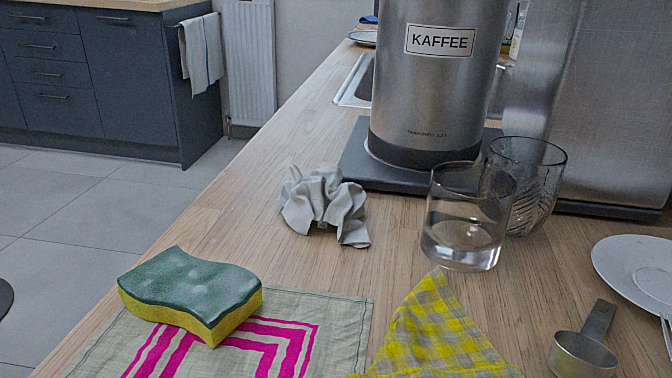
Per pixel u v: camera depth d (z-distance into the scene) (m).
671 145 0.500
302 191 0.505
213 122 2.942
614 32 0.457
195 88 2.515
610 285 0.420
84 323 0.377
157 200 2.333
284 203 0.543
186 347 0.356
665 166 0.512
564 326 0.397
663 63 0.463
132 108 2.500
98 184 2.455
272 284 0.427
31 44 2.420
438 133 0.584
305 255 0.470
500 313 0.407
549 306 0.418
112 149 2.731
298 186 0.505
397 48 0.557
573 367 0.323
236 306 0.364
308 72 2.825
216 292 0.376
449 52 0.534
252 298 0.382
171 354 0.350
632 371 0.357
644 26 0.451
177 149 2.653
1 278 1.749
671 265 0.467
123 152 2.728
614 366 0.328
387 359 0.343
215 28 2.629
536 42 0.603
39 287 1.732
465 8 0.511
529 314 0.408
